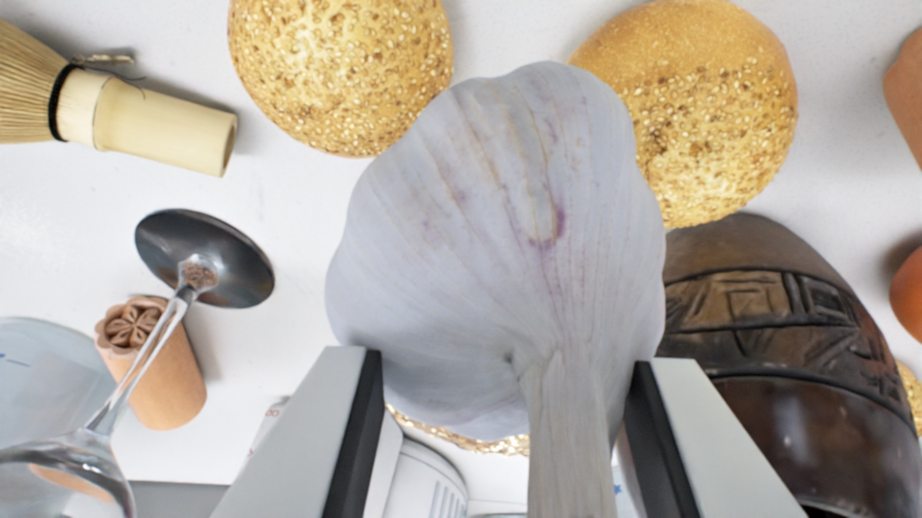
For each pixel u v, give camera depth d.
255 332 0.357
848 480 0.163
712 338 0.187
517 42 0.206
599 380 0.078
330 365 0.082
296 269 0.310
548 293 0.080
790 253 0.208
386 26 0.179
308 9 0.176
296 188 0.271
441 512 0.392
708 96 0.174
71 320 0.382
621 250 0.084
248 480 0.067
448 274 0.077
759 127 0.178
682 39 0.173
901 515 0.166
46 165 0.289
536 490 0.068
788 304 0.188
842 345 0.181
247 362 0.381
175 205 0.292
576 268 0.080
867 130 0.207
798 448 0.165
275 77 0.190
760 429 0.169
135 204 0.297
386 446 0.367
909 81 0.178
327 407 0.076
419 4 0.183
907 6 0.181
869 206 0.227
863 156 0.214
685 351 0.189
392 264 0.080
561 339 0.080
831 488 0.162
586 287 0.080
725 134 0.178
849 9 0.183
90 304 0.365
